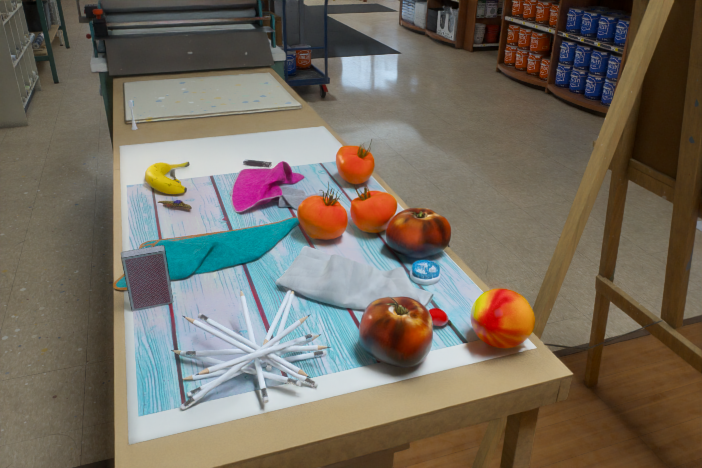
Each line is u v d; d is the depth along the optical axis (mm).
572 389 1984
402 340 735
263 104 1788
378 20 8620
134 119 1638
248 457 649
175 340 820
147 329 841
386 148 3970
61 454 1713
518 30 5573
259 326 851
